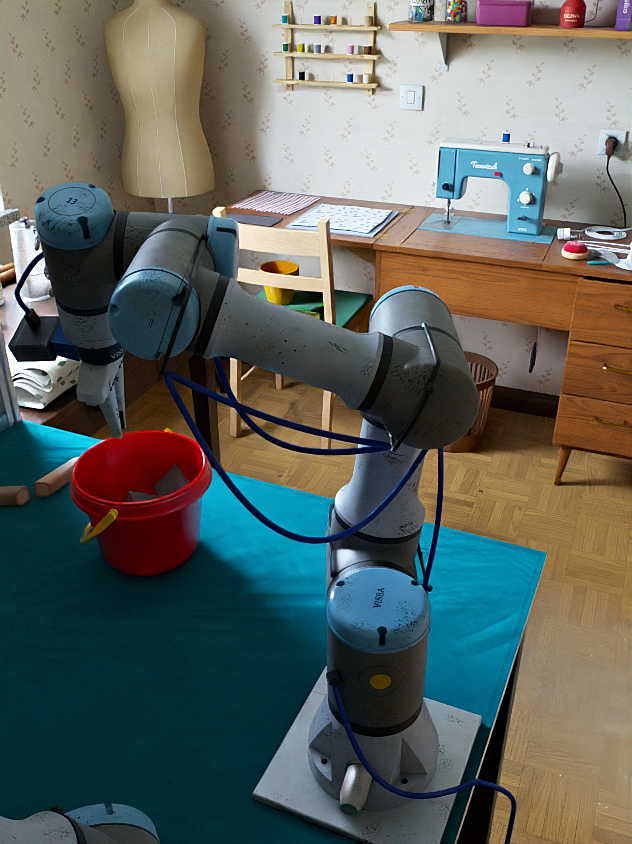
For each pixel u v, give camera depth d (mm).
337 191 3003
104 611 996
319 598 1015
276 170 3055
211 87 2997
